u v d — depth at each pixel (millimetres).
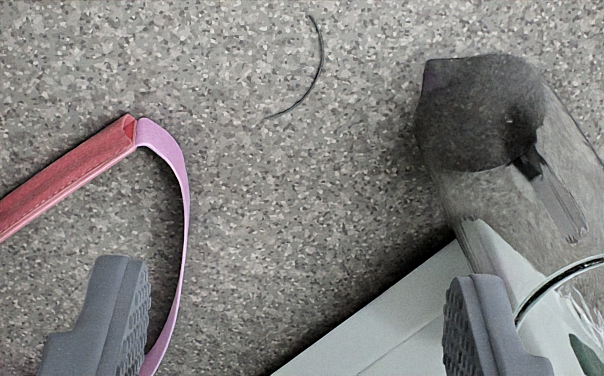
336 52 348
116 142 341
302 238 400
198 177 374
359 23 342
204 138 363
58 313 407
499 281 213
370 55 351
